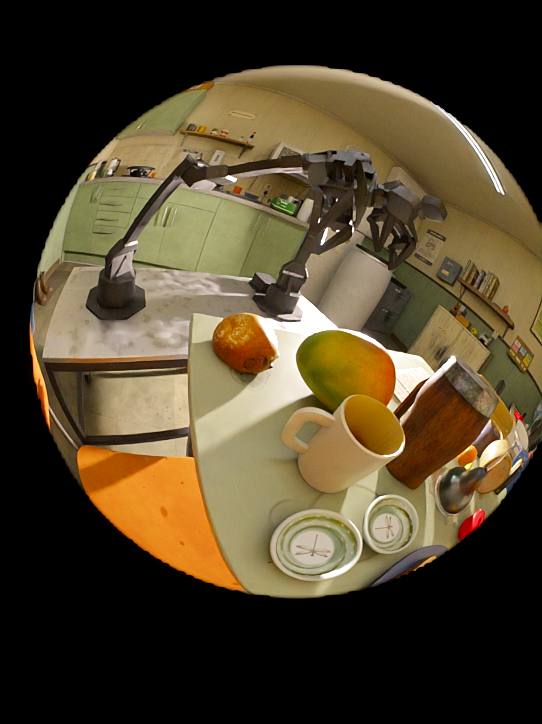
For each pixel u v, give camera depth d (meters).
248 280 0.997
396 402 0.434
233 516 0.145
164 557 0.133
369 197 0.279
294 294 0.850
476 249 2.114
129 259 0.440
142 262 1.659
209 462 0.186
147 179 1.144
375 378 0.272
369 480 0.241
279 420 0.278
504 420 0.573
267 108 1.407
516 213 0.988
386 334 3.384
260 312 0.799
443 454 0.209
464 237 2.277
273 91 1.211
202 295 0.715
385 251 3.126
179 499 0.310
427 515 0.195
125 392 0.832
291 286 0.852
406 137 1.400
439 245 2.675
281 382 0.341
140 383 0.930
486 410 0.183
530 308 1.360
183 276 0.762
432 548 0.113
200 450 0.193
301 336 0.488
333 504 0.195
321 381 0.288
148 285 0.609
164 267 1.787
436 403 0.229
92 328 0.357
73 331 0.308
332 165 0.220
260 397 0.297
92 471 0.210
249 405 0.277
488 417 0.187
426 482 0.260
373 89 0.701
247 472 0.196
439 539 0.140
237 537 0.126
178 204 1.446
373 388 0.270
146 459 0.344
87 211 0.987
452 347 2.070
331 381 0.282
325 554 0.125
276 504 0.175
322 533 0.150
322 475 0.196
